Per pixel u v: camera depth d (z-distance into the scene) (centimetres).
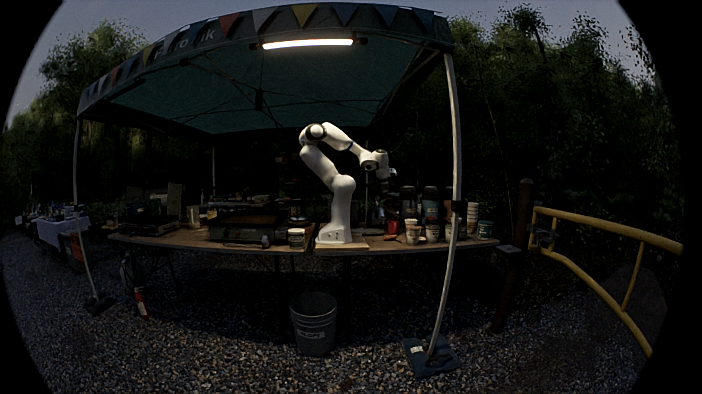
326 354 121.2
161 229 129.1
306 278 240.4
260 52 230.4
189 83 194.5
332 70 216.5
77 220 90.0
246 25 79.2
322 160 114.5
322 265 278.2
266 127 374.9
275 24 80.0
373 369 106.8
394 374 100.2
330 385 94.8
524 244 105.9
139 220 130.2
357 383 95.8
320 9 79.5
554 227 81.1
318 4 79.0
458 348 113.8
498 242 118.3
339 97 299.5
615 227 36.9
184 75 176.1
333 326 122.3
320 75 246.5
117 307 114.8
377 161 127.6
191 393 68.0
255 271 252.3
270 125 369.4
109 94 107.9
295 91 297.1
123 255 147.8
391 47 134.9
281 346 126.1
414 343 117.2
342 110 342.2
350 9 77.6
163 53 76.9
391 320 158.2
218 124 348.1
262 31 80.4
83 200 747.8
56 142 419.8
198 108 257.4
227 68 218.6
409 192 162.9
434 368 95.9
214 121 327.6
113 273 170.7
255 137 380.8
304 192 376.8
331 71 219.9
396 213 238.4
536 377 61.8
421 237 137.5
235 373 94.4
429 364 97.9
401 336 137.2
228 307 167.0
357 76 206.0
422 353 107.0
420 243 125.9
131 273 141.8
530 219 103.6
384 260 281.3
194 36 75.0
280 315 128.7
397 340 132.6
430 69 118.3
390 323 153.6
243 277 231.2
